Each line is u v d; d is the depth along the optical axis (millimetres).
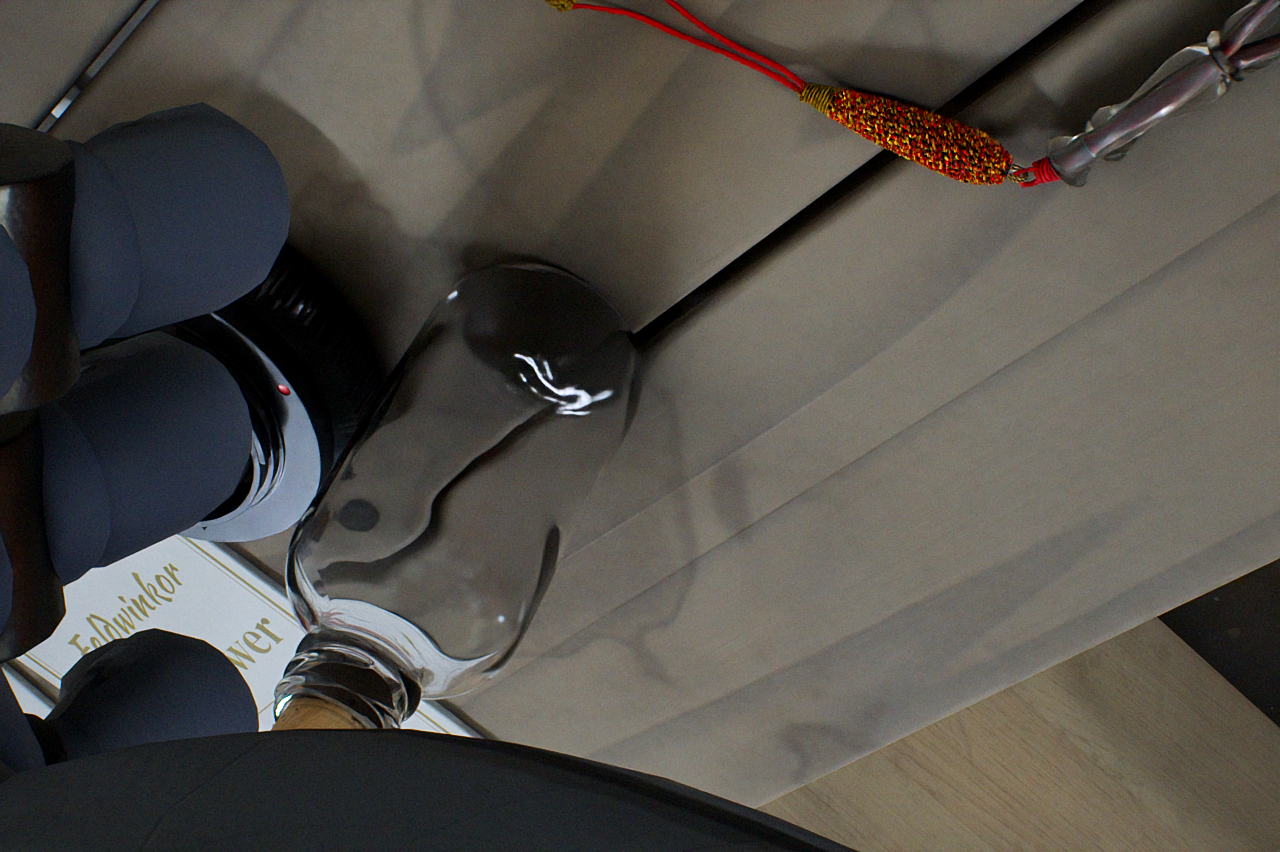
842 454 405
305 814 52
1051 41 339
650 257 389
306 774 54
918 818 1295
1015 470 394
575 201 386
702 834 52
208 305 124
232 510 428
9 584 121
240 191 122
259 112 396
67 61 403
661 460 421
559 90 372
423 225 401
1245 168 339
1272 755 1526
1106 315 366
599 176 381
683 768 480
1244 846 1466
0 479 122
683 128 368
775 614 439
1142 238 354
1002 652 425
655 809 52
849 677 444
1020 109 345
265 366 407
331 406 417
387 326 421
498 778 53
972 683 433
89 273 115
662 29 355
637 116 370
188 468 132
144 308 120
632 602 450
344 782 53
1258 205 343
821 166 364
